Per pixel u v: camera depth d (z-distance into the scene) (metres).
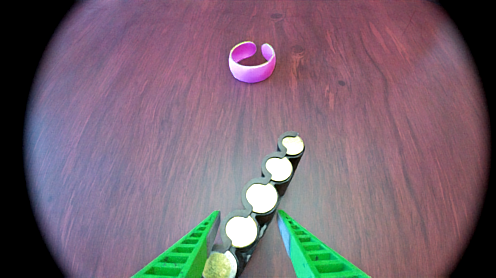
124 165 0.252
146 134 0.274
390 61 0.349
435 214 0.218
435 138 0.270
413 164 0.250
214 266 0.126
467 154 0.256
